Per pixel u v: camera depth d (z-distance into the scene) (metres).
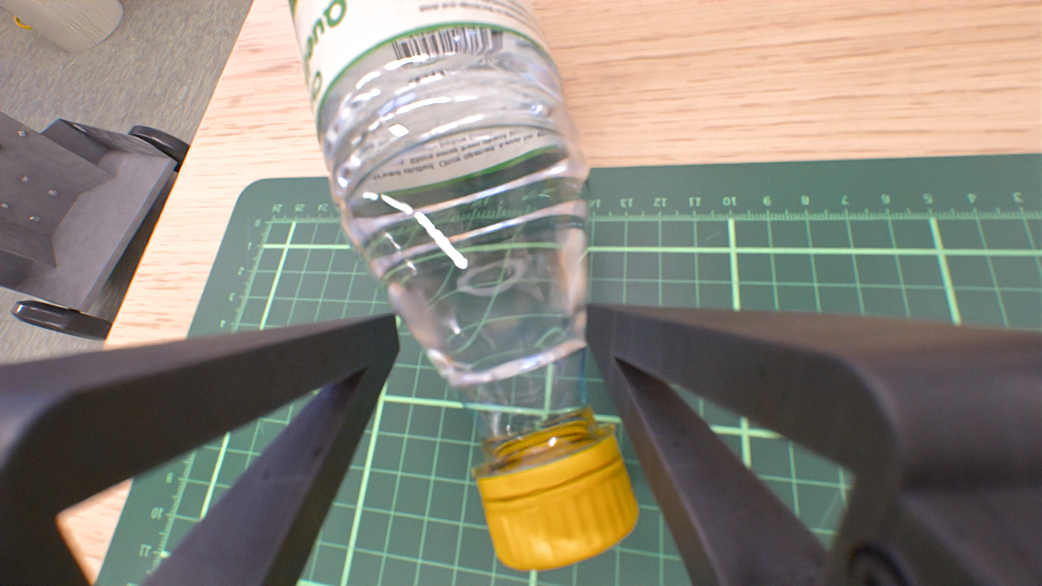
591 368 0.123
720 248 0.128
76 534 0.140
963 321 0.109
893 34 0.144
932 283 0.113
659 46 0.162
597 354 0.101
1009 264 0.111
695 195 0.135
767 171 0.133
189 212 0.181
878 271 0.117
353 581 0.116
